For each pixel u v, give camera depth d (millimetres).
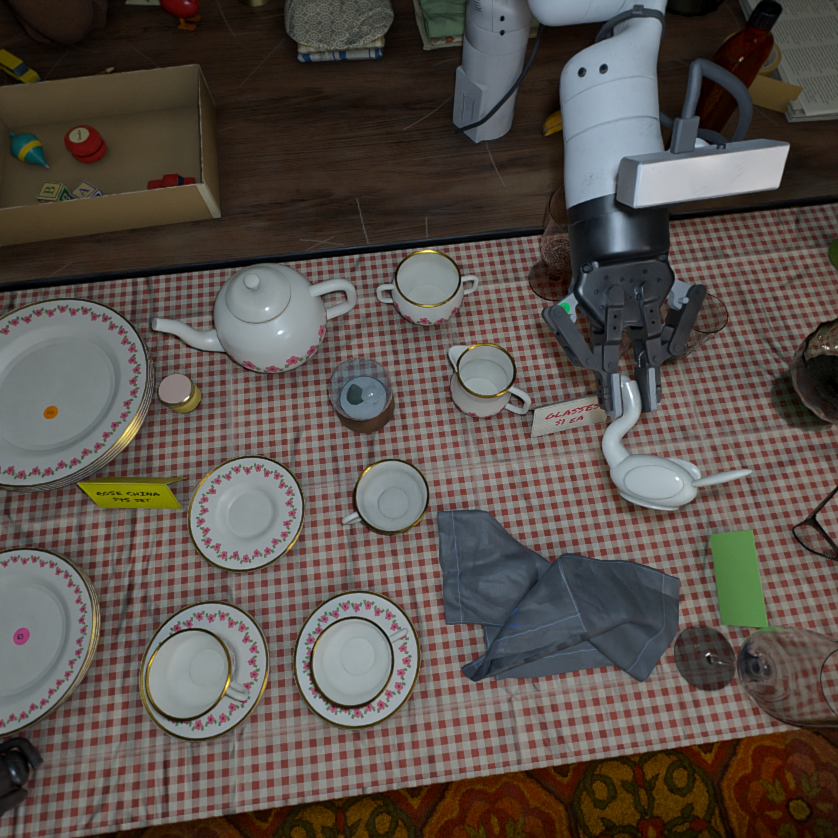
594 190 390
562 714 588
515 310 757
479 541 625
